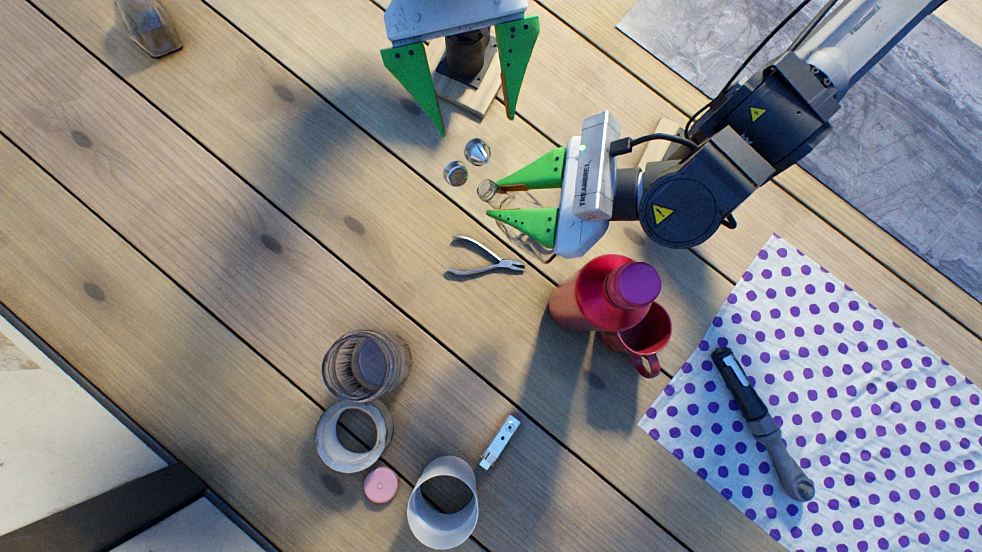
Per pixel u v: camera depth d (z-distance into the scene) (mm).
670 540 644
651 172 373
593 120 360
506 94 409
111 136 694
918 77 762
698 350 684
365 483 628
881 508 662
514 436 656
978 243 724
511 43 383
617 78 743
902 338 700
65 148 689
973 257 721
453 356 669
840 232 725
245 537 610
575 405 665
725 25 761
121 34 718
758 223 718
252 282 672
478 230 697
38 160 684
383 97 722
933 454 676
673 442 663
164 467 616
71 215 676
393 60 371
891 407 683
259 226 684
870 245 720
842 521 657
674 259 704
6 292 656
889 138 744
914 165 739
